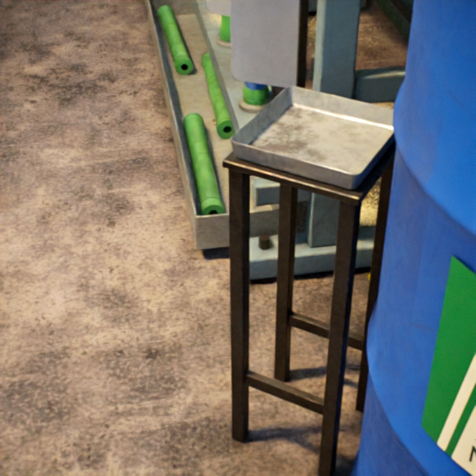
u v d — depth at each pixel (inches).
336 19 50.26
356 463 46.47
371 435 38.75
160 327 57.05
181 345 55.62
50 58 92.49
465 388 29.22
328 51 51.39
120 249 64.19
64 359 54.63
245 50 53.60
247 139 38.97
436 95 26.80
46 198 69.95
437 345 29.92
